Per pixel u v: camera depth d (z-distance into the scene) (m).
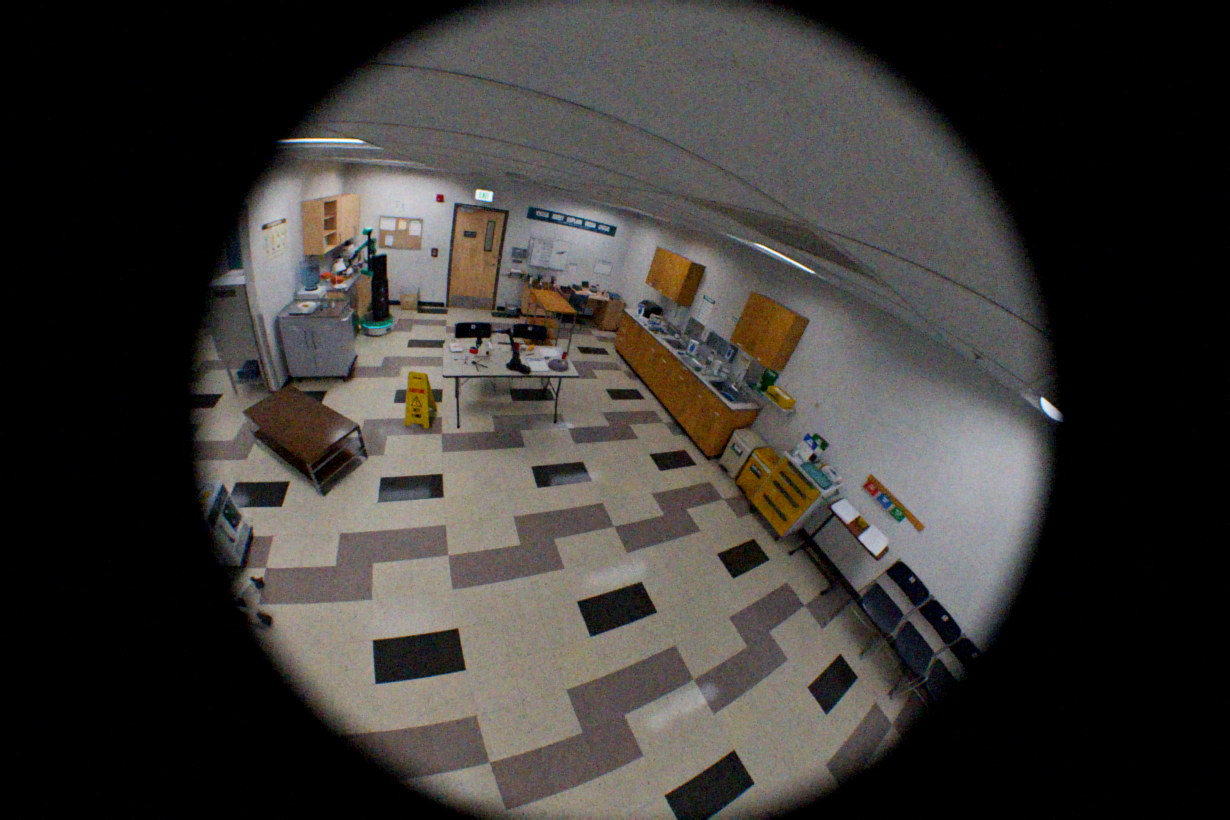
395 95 0.338
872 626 2.631
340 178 3.652
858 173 0.247
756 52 0.132
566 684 1.777
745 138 0.295
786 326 3.430
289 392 2.421
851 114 0.154
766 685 2.019
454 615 1.925
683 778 1.376
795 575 3.059
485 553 2.412
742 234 1.832
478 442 3.410
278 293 2.574
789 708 1.863
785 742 1.625
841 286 2.548
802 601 2.789
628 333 6.001
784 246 1.410
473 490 2.882
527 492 3.073
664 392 5.084
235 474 1.896
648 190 1.199
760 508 3.568
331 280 3.597
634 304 6.905
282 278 2.612
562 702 1.669
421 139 0.860
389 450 2.892
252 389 2.702
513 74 0.256
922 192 0.203
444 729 1.303
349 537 2.048
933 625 2.071
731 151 0.362
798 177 0.354
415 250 5.198
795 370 3.694
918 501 2.432
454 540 2.406
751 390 4.285
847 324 3.072
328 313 2.893
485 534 2.554
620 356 6.419
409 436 3.136
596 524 3.006
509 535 2.625
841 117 0.165
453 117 0.497
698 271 4.952
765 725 1.737
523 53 0.202
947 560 2.113
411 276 5.444
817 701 1.921
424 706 1.369
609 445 4.049
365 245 3.837
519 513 2.845
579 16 0.135
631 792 1.263
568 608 2.250
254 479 1.974
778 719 1.782
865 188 0.274
